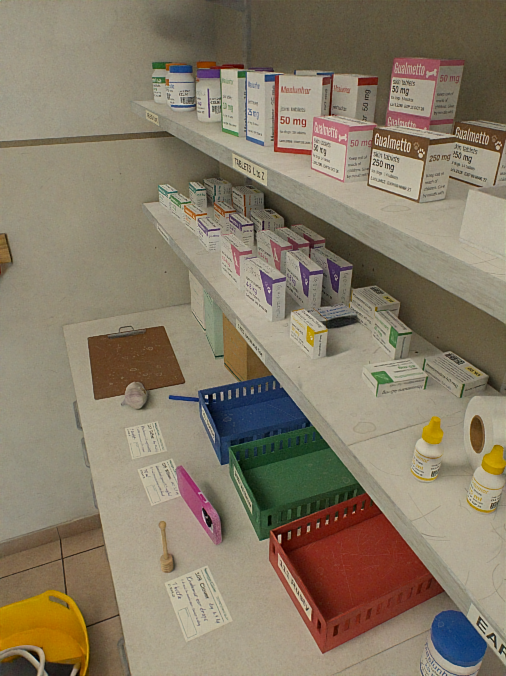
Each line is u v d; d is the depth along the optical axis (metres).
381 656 0.729
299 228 1.004
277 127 0.693
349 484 0.910
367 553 0.871
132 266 1.574
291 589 0.791
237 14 1.207
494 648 0.404
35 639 1.641
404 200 0.497
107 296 1.589
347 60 0.848
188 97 1.093
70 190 1.404
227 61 1.318
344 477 1.022
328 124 0.562
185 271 1.651
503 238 0.358
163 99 1.244
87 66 1.283
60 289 1.522
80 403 1.237
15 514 1.845
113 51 1.290
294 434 1.038
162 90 1.234
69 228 1.450
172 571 0.846
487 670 0.712
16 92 1.252
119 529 0.918
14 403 1.639
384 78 0.772
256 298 0.860
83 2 1.219
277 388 1.229
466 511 0.498
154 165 1.458
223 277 0.988
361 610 0.719
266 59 1.115
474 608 0.417
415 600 0.782
